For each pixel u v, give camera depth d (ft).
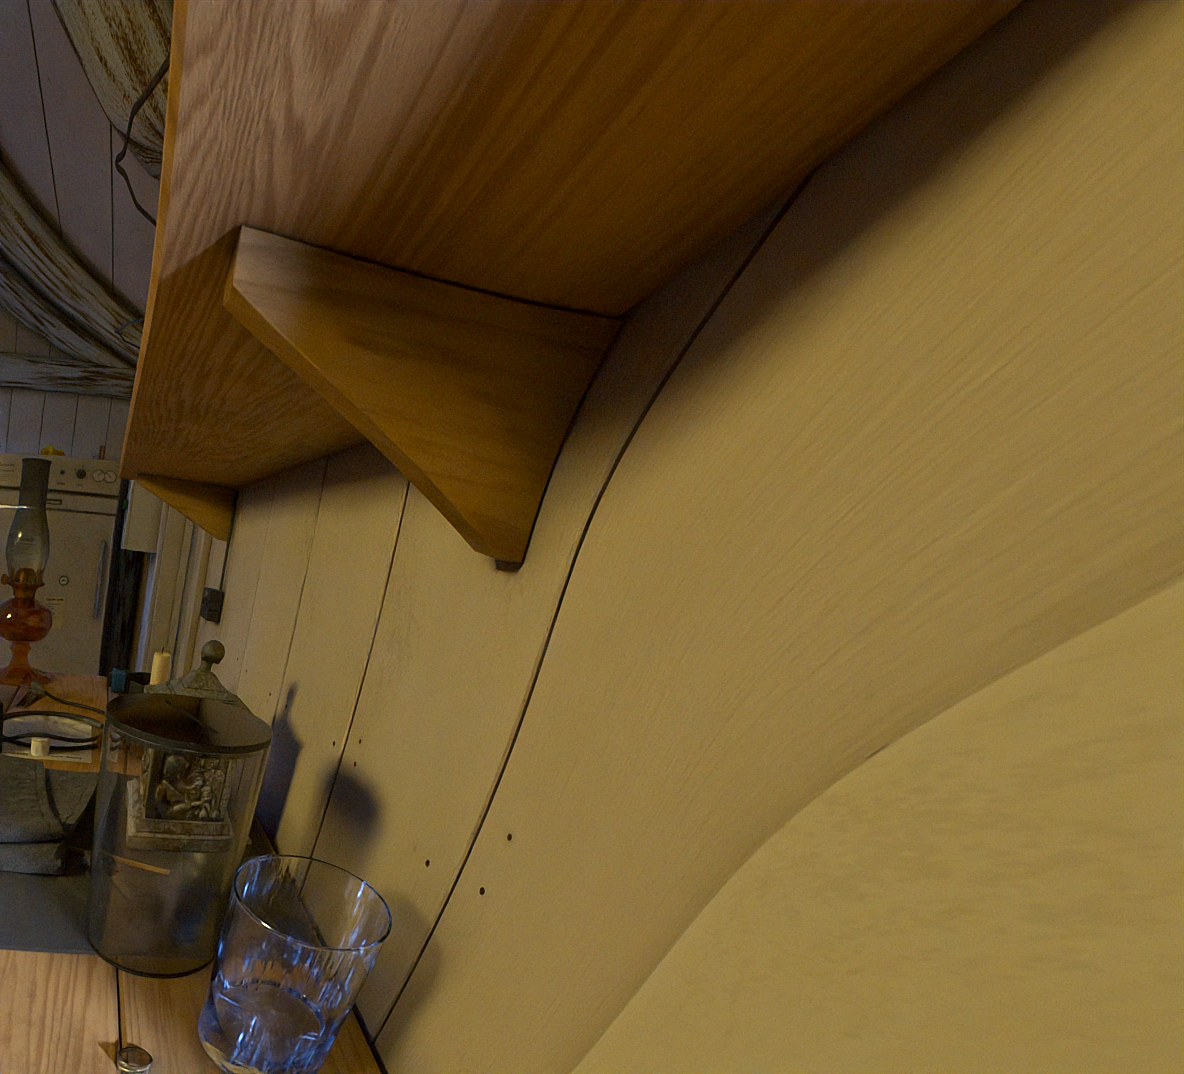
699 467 0.488
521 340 0.574
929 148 0.433
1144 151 0.370
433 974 0.948
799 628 0.409
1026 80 0.412
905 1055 0.324
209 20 0.385
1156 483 0.331
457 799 0.922
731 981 0.392
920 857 0.322
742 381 0.474
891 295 0.420
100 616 7.929
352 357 0.574
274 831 1.873
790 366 0.450
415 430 0.623
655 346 0.548
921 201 0.426
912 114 0.446
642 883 0.528
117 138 3.786
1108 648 0.299
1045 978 0.297
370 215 0.481
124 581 9.277
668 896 0.493
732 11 0.387
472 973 0.838
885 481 0.393
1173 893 0.282
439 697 0.983
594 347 0.586
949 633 0.358
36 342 7.264
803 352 0.447
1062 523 0.343
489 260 0.515
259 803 2.054
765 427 0.452
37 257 5.229
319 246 0.521
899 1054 0.325
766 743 0.418
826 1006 0.346
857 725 0.377
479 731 0.863
